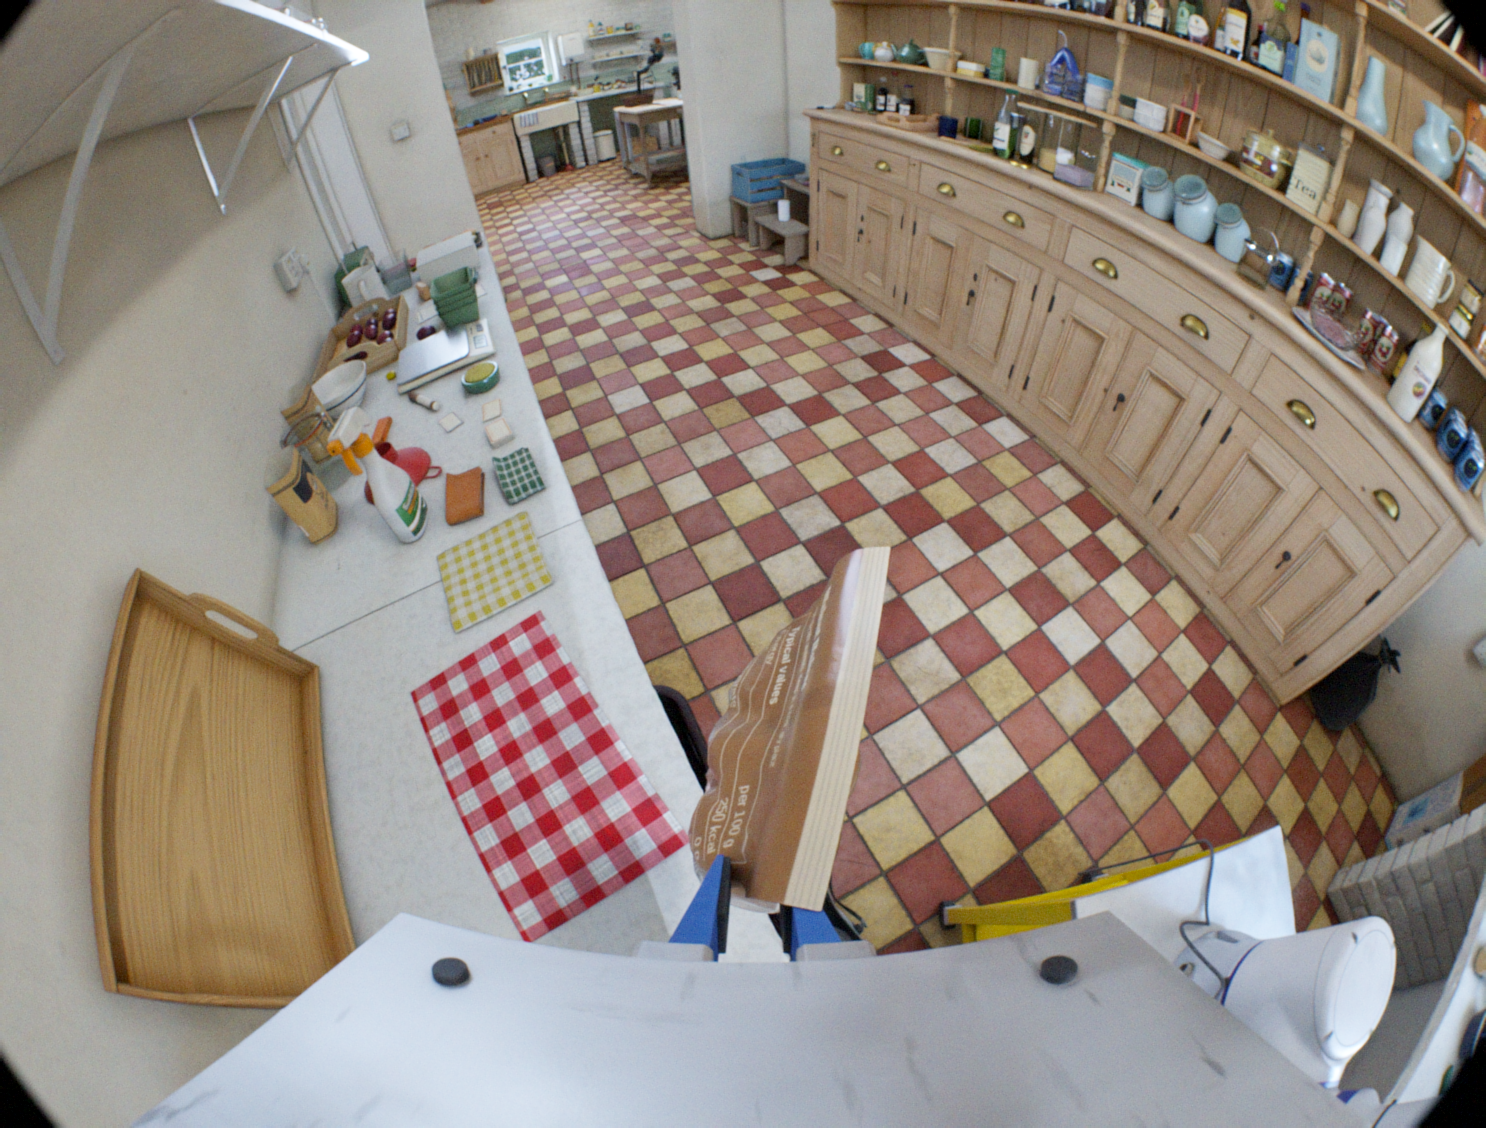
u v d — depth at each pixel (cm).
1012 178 142.7
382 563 71.7
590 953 7.1
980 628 144.0
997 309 182.2
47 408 23.3
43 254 17.9
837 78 221.1
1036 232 146.6
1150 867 73.7
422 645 62.7
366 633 64.2
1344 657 87.4
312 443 75.7
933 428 196.2
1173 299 112.6
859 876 107.5
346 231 209.9
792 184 273.1
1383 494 67.6
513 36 399.4
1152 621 138.8
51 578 22.9
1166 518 145.8
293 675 57.3
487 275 136.6
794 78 249.2
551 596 66.4
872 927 99.8
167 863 25.3
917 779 120.6
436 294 112.2
